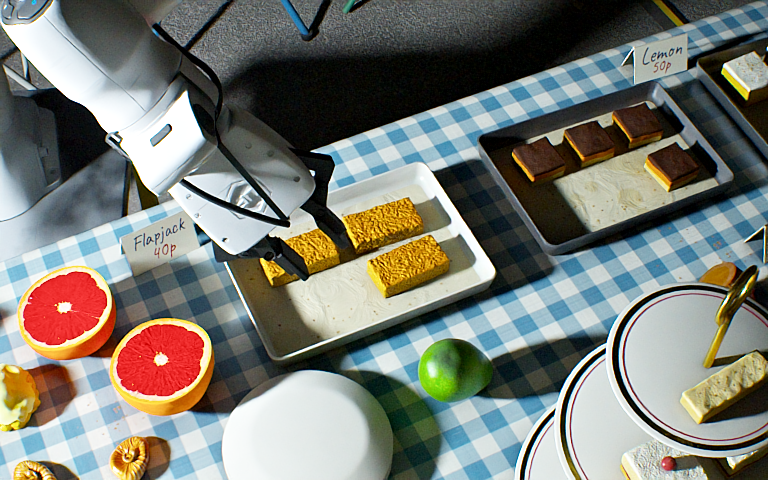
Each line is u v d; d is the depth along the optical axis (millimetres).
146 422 1170
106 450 1149
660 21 2695
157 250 1287
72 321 1179
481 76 2565
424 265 1272
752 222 1350
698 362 923
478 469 1144
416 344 1237
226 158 937
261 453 1114
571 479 983
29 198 1587
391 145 1418
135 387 1132
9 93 1484
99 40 839
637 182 1380
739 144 1431
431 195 1359
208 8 2702
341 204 1348
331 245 1286
